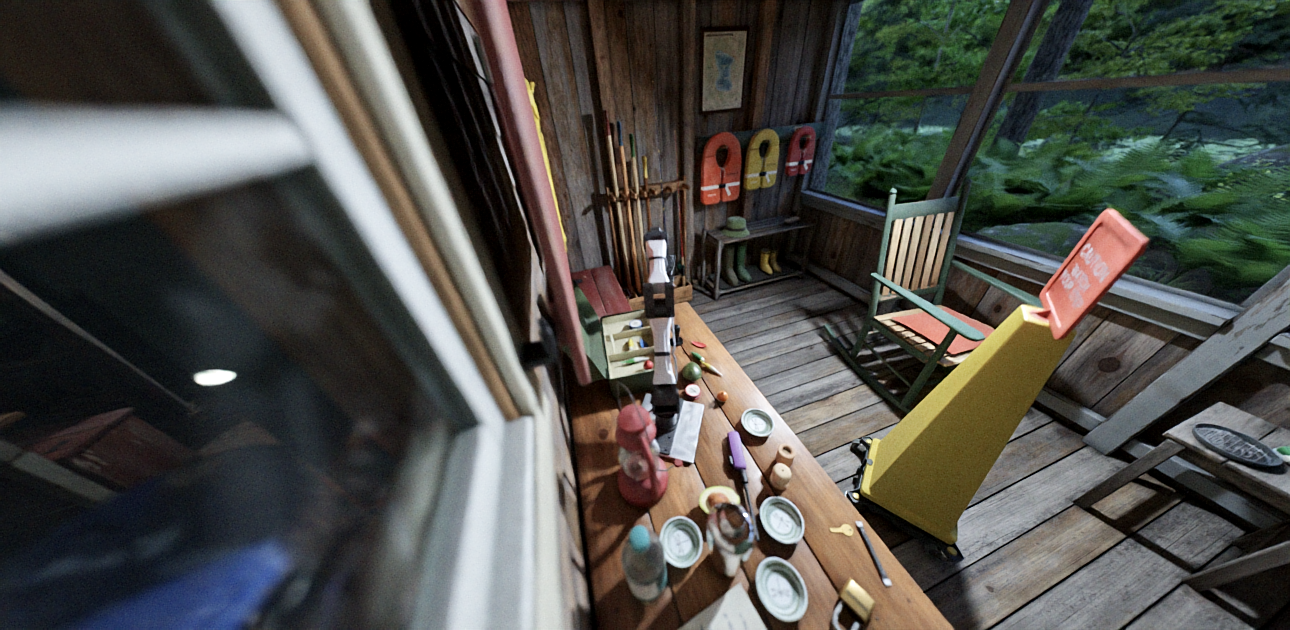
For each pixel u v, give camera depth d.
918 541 1.256
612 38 1.929
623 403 1.041
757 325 2.495
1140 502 1.311
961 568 1.178
